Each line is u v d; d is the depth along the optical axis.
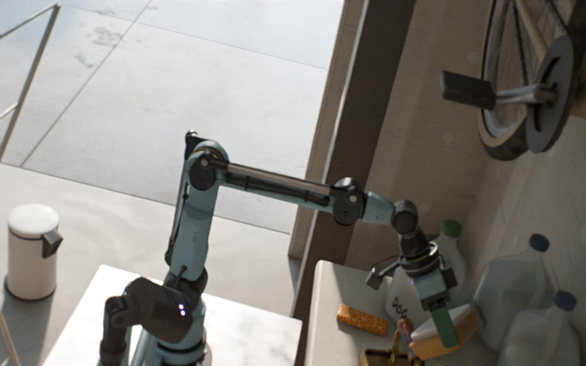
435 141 2.851
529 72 2.562
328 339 1.702
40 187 3.219
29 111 3.699
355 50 1.919
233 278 2.991
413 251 1.261
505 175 2.591
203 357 1.520
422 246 1.260
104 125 3.735
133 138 3.691
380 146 2.888
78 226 3.058
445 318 1.278
